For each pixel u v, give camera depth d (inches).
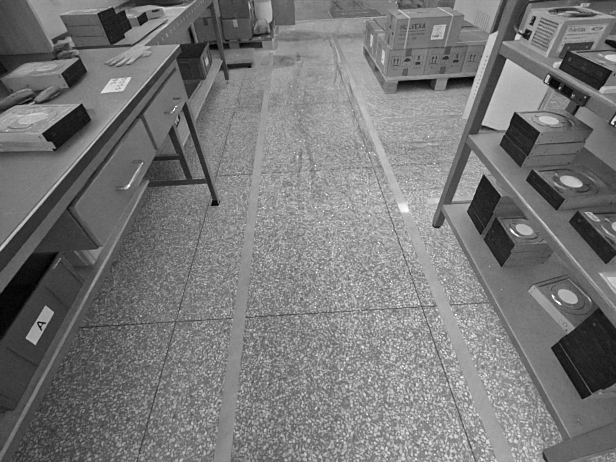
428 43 99.48
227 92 114.73
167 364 44.14
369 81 117.29
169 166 80.66
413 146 83.24
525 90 75.98
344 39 159.19
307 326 47.48
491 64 40.24
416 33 97.27
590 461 34.70
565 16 32.95
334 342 45.53
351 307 49.52
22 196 21.60
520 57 35.09
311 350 44.81
